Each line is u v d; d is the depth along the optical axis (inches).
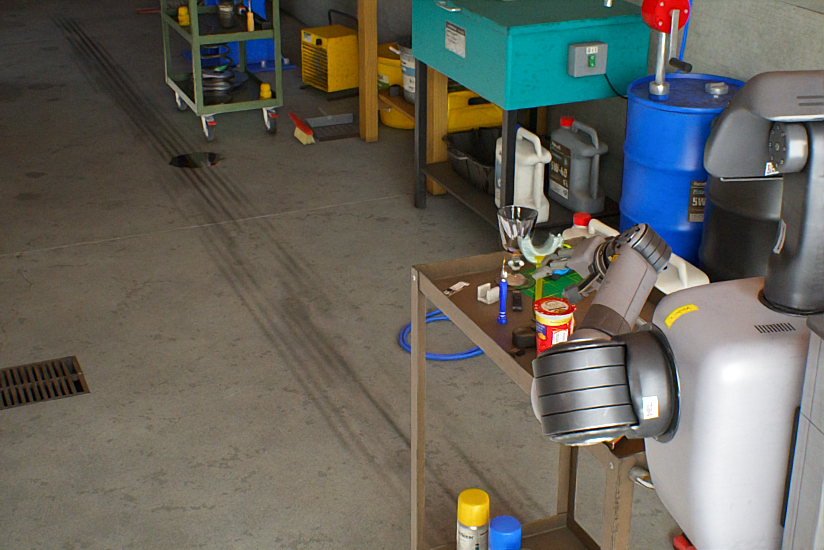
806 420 47.72
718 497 50.56
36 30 304.53
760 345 49.11
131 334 156.40
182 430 135.59
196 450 131.93
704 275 132.71
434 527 119.59
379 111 243.69
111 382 145.23
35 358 150.55
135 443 133.16
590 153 171.45
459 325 88.95
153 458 130.50
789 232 51.33
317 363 149.58
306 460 130.22
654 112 148.59
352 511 121.95
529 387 80.12
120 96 252.70
